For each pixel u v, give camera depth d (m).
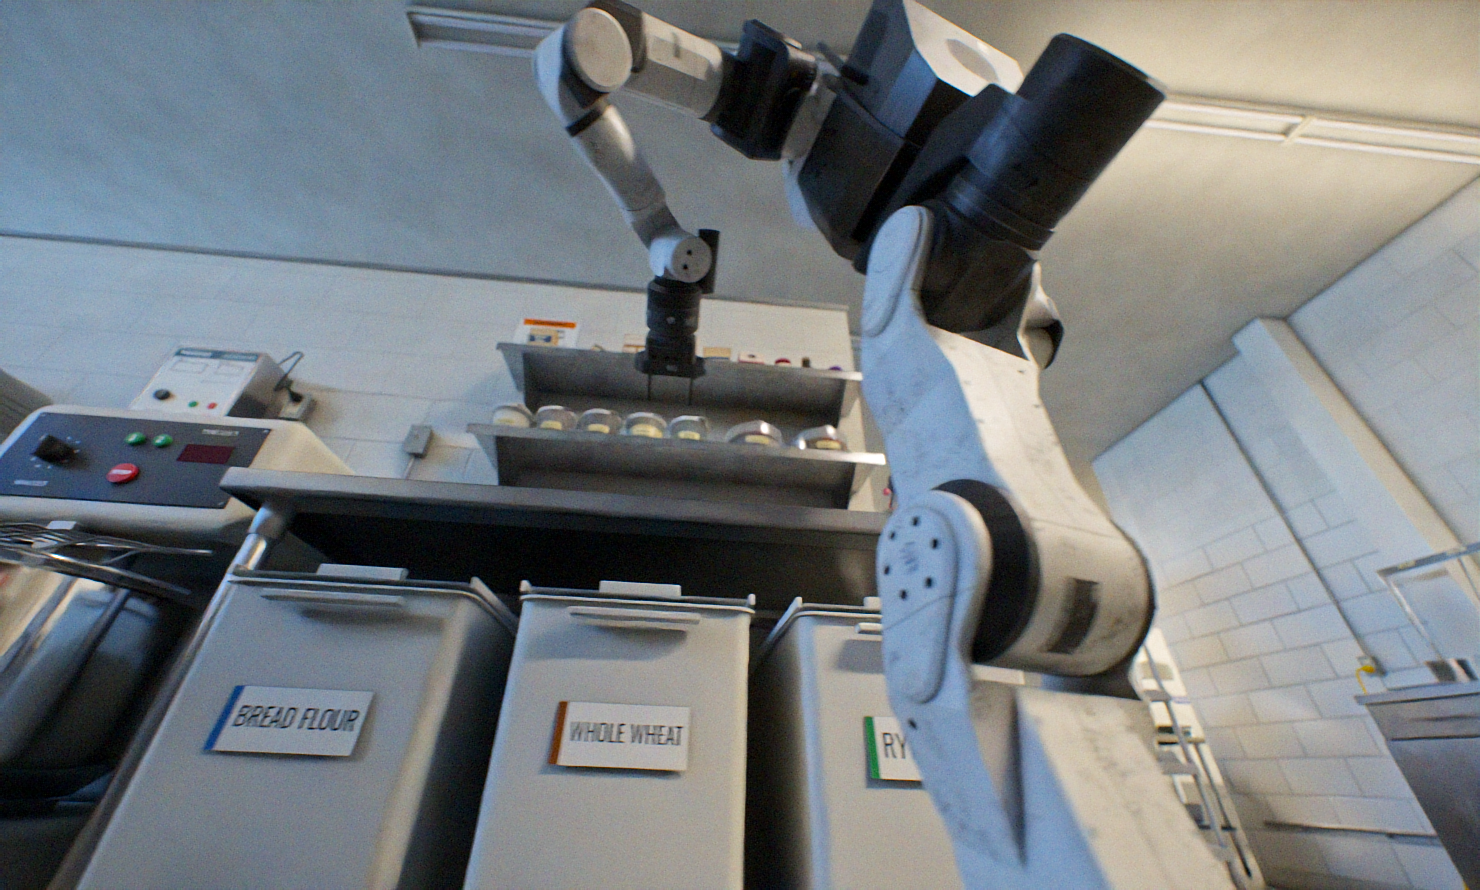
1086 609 0.357
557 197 3.000
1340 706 3.110
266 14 2.310
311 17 2.314
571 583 1.329
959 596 0.356
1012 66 0.697
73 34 2.402
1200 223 2.994
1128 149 2.664
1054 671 0.391
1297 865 3.263
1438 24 2.193
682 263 0.746
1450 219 2.804
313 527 1.053
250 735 0.616
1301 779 3.275
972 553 0.354
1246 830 3.563
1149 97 0.421
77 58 2.485
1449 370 2.766
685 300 0.797
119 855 0.555
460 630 0.714
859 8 2.217
